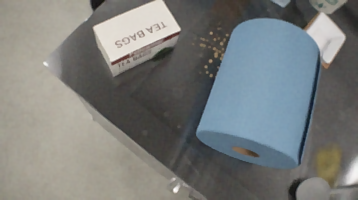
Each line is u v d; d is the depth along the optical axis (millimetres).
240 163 496
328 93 571
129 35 427
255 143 341
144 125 477
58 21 1384
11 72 1275
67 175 1233
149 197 1288
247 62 377
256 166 501
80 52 482
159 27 440
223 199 476
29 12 1361
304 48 376
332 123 556
